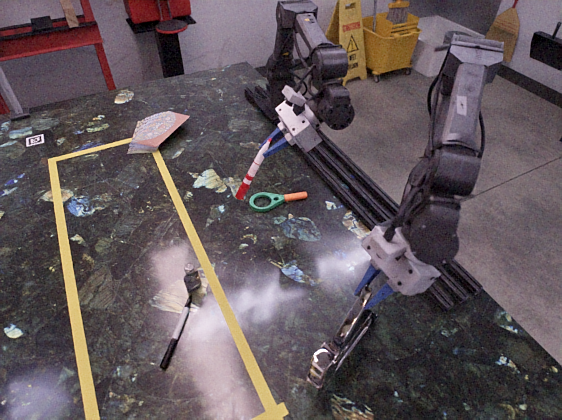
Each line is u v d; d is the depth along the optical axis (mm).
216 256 854
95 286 792
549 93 2914
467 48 598
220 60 2859
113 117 1261
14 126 1218
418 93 2985
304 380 662
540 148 2483
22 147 1136
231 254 858
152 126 1173
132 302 766
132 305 762
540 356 695
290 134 769
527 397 643
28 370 663
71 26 1946
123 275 813
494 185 2207
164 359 673
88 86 2525
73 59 2377
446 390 652
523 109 2844
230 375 666
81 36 2034
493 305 773
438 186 494
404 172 2278
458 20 3404
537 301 1652
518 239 1910
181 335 718
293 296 783
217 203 975
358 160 2355
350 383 659
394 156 2390
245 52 2915
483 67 571
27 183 1020
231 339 714
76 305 759
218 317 746
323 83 725
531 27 2874
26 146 1140
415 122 2680
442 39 3588
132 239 885
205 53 2769
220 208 962
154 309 756
